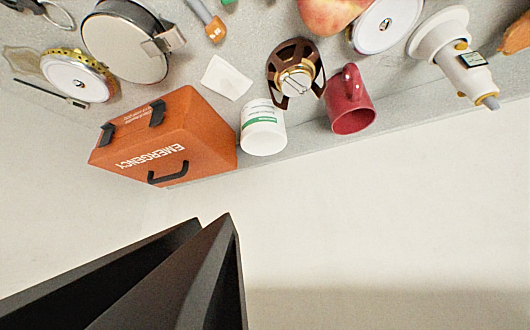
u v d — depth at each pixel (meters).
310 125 0.482
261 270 0.415
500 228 0.287
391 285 0.315
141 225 0.639
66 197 0.481
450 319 0.274
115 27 0.221
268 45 0.307
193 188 0.603
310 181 0.444
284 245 0.414
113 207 0.574
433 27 0.284
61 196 0.473
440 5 0.270
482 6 0.274
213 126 0.405
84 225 0.501
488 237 0.288
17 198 0.408
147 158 0.393
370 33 0.271
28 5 0.235
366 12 0.244
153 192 0.683
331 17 0.208
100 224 0.534
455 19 0.275
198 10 0.244
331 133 0.448
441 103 0.371
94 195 0.537
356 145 0.430
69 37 0.279
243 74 0.353
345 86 0.343
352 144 0.435
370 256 0.342
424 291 0.296
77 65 0.286
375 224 0.357
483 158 0.326
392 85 0.399
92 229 0.514
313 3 0.202
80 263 0.476
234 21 0.273
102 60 0.257
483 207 0.303
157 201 0.654
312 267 0.375
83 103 0.384
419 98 0.392
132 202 0.630
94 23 0.217
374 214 0.364
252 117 0.388
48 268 0.425
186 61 0.324
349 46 0.302
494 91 0.234
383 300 0.312
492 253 0.280
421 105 0.385
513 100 0.333
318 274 0.366
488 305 0.264
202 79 0.345
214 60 0.320
